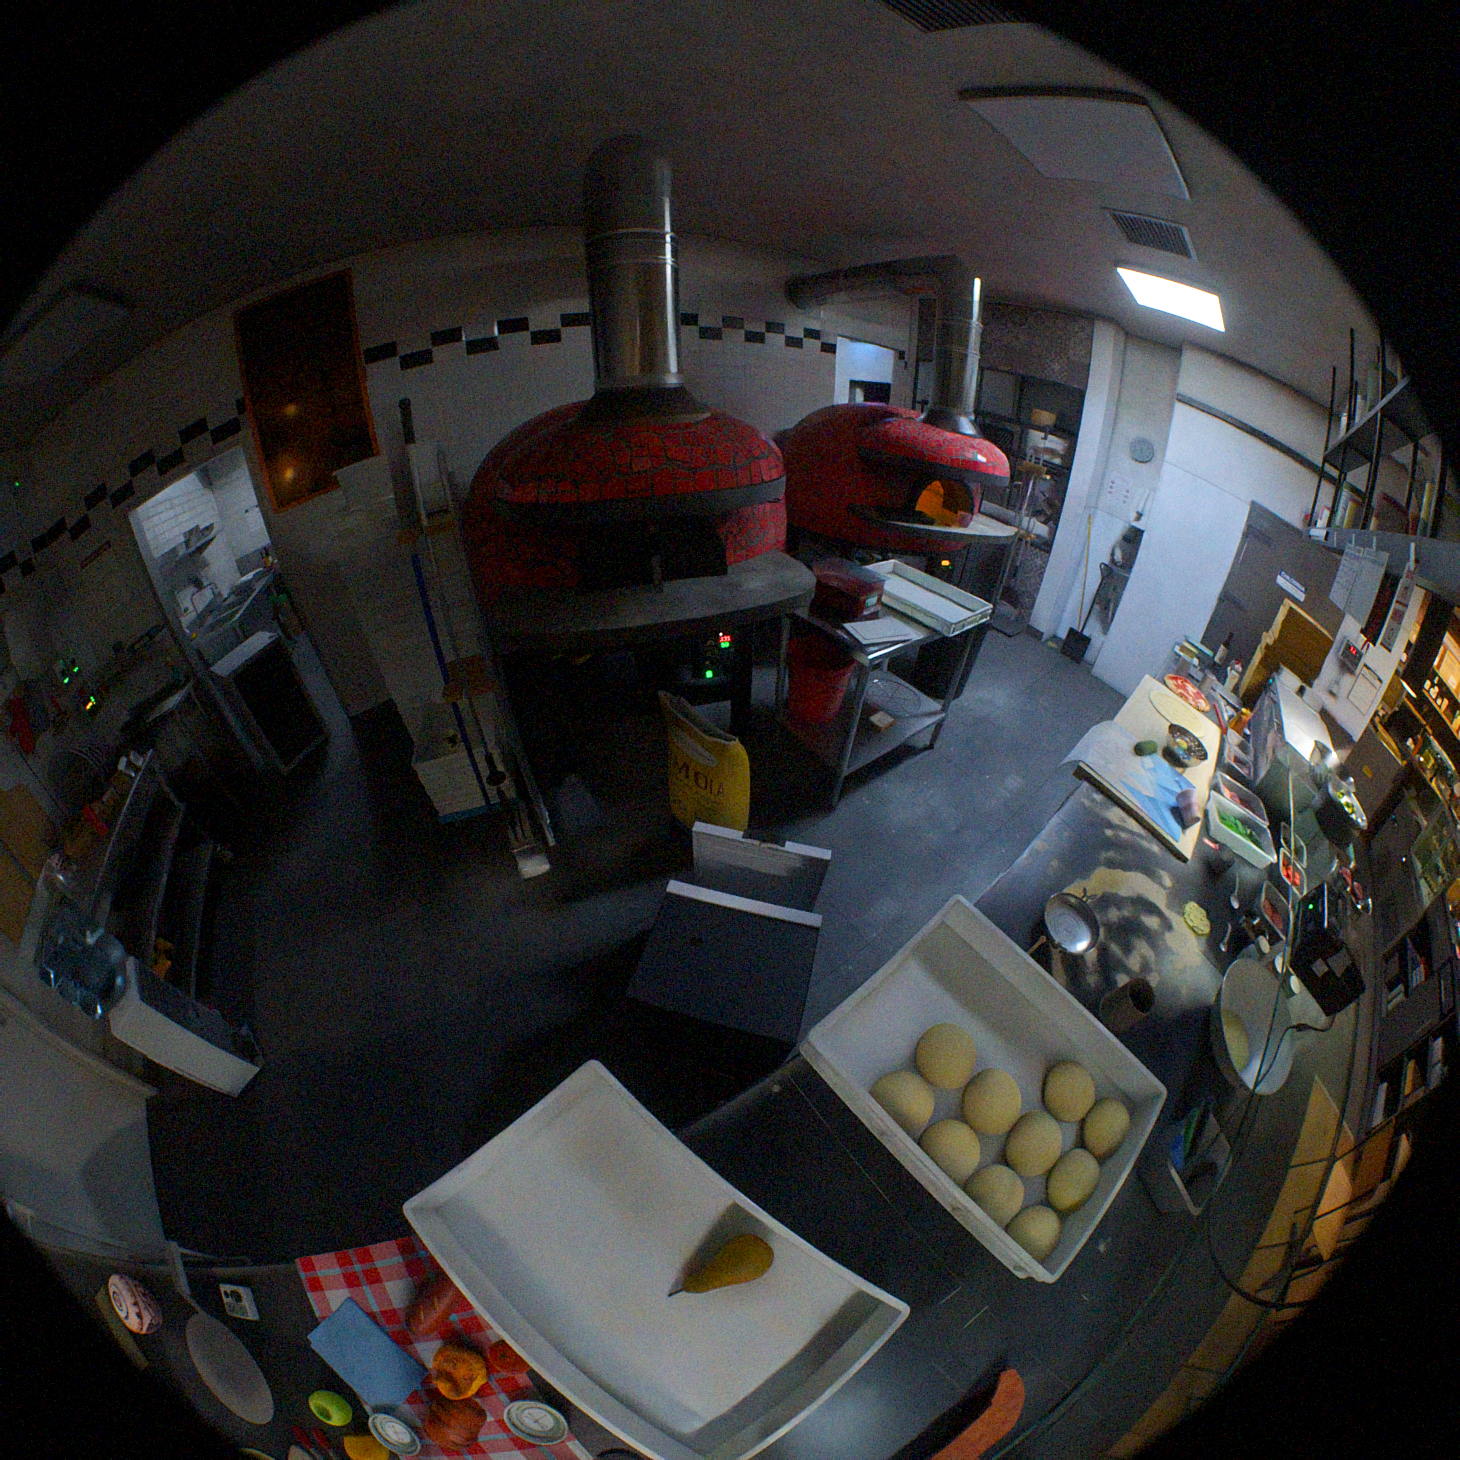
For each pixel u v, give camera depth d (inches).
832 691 84.88
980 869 76.90
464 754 75.14
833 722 91.47
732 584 62.71
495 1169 20.75
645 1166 21.55
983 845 80.72
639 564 61.16
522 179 37.20
